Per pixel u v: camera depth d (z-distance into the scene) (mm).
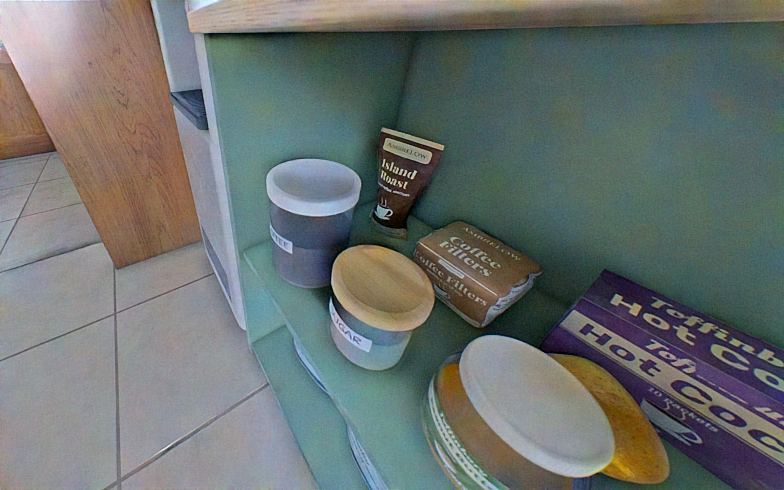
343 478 394
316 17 107
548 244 331
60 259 863
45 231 991
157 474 434
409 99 442
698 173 227
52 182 1332
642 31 232
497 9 59
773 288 212
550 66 287
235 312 621
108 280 785
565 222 312
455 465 189
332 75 360
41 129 1541
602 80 259
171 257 864
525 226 348
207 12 214
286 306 337
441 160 422
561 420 156
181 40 543
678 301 255
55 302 722
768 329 219
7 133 1475
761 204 207
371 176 513
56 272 815
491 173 365
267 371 521
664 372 210
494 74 332
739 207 215
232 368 571
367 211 516
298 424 449
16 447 466
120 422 494
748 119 203
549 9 55
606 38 250
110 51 574
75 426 490
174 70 562
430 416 211
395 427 232
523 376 177
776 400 171
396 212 421
